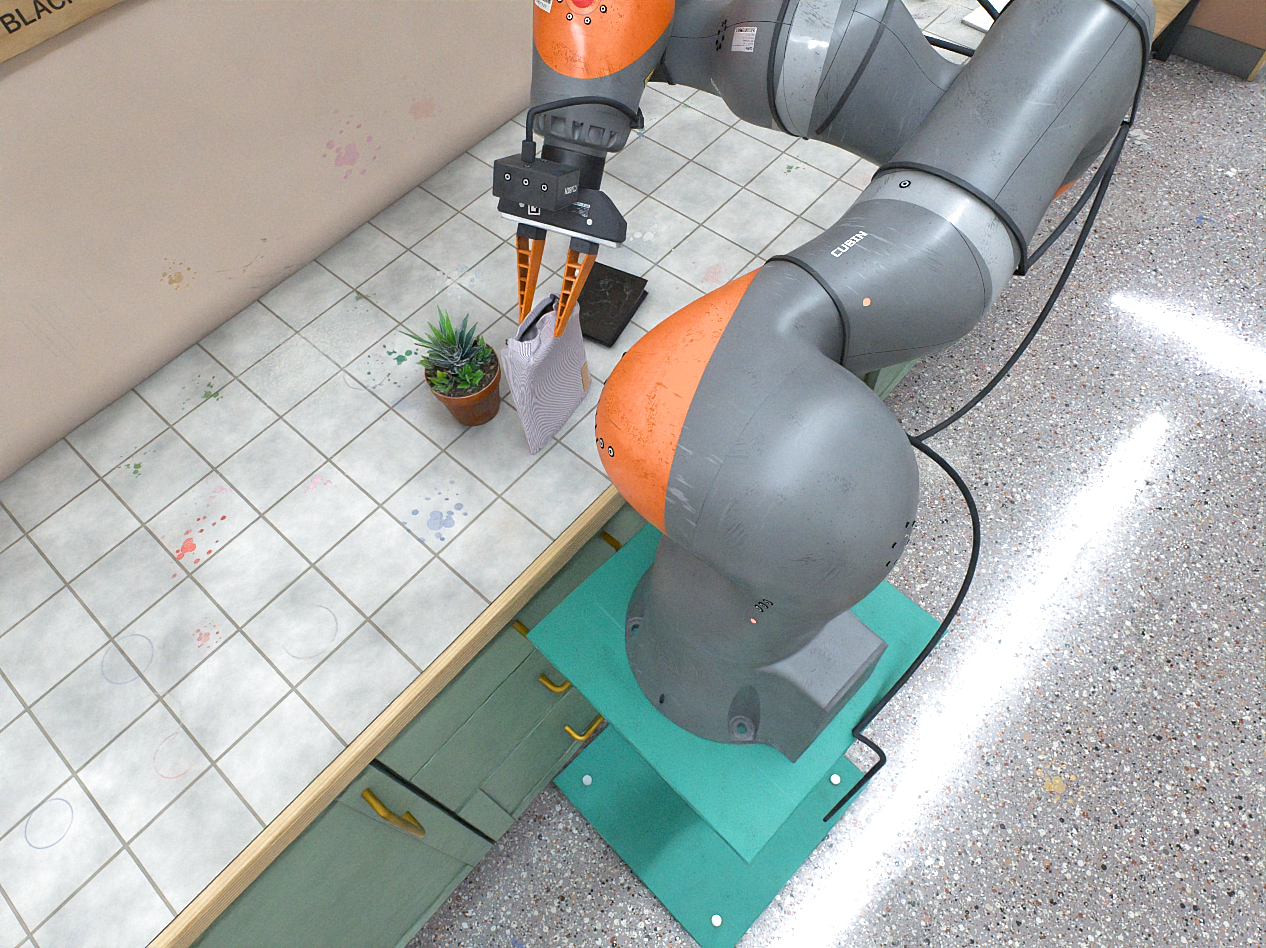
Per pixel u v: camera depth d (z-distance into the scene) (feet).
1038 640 5.745
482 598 2.948
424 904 4.566
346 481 3.237
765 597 1.910
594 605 3.054
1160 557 6.013
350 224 3.949
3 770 2.723
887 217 1.953
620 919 4.997
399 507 3.163
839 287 1.901
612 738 5.514
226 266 3.567
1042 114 1.956
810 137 2.467
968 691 5.589
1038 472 6.434
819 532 1.683
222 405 3.469
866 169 4.008
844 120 2.339
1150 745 5.346
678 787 2.707
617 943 4.932
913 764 5.366
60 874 2.546
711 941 4.873
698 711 2.684
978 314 2.022
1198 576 5.922
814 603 1.867
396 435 3.339
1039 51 1.961
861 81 2.253
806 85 2.274
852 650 2.406
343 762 2.674
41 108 2.720
